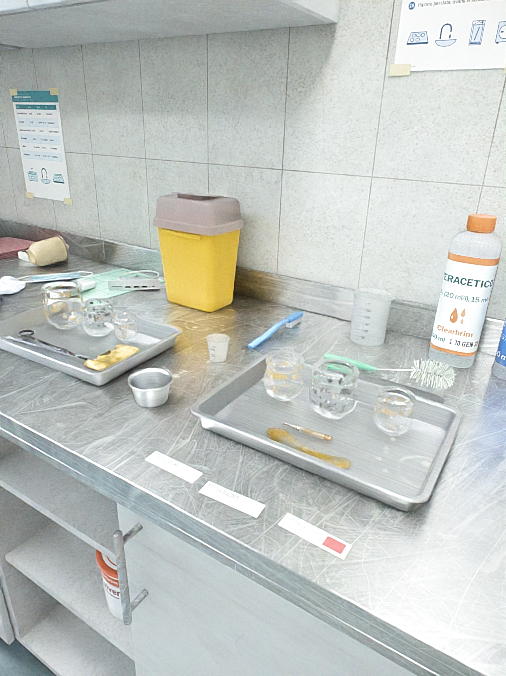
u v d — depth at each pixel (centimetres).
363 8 83.6
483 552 47.5
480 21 75.2
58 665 109.9
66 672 108.5
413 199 89.6
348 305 102.4
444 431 66.3
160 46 108.0
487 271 76.9
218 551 50.3
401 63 83.1
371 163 91.6
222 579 57.6
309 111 94.7
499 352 80.5
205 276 101.7
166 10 81.0
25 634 116.2
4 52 136.0
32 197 150.7
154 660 75.0
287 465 58.8
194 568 60.1
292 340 93.4
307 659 53.8
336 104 91.4
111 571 86.2
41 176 145.1
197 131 110.2
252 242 112.1
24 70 134.1
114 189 130.6
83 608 94.0
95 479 59.1
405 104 85.0
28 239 157.0
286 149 99.9
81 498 88.4
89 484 60.4
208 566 58.3
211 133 108.4
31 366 80.4
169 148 116.1
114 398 71.9
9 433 68.1
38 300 109.9
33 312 95.4
